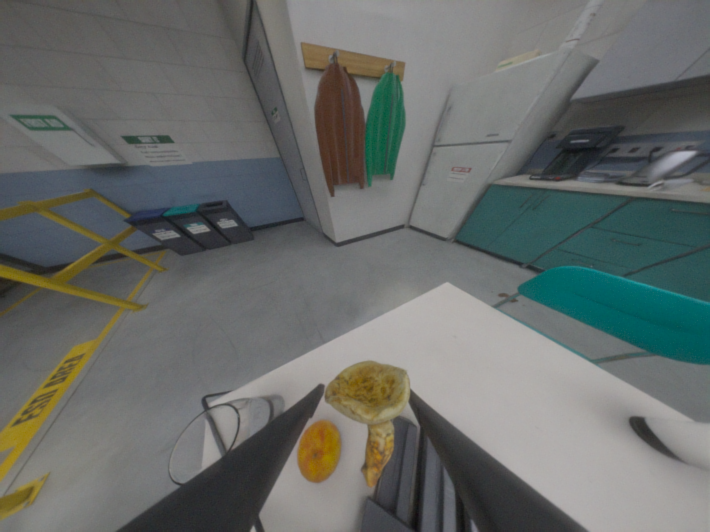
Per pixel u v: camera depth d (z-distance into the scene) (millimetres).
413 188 1906
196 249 2096
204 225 1929
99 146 1346
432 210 1908
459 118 1270
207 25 1247
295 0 689
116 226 1861
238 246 2222
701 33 691
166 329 1162
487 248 1678
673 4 704
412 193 1965
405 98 1161
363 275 1561
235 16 1111
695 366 820
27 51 1044
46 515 557
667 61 763
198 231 1948
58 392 864
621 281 421
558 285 522
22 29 996
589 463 229
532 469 227
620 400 282
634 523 192
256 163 2025
